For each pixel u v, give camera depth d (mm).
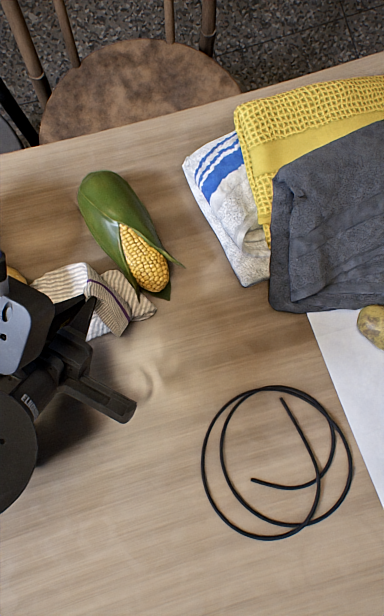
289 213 427
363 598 431
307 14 1390
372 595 431
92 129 835
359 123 462
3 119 834
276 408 458
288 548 437
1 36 1371
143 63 857
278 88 519
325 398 460
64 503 442
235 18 1388
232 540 437
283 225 430
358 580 433
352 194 419
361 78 482
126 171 501
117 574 432
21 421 230
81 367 319
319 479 440
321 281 427
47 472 446
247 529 439
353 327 473
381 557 437
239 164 467
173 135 509
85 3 1392
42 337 264
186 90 849
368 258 441
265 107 446
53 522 439
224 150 467
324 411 452
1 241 486
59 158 503
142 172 501
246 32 1380
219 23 1385
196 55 858
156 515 440
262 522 440
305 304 455
